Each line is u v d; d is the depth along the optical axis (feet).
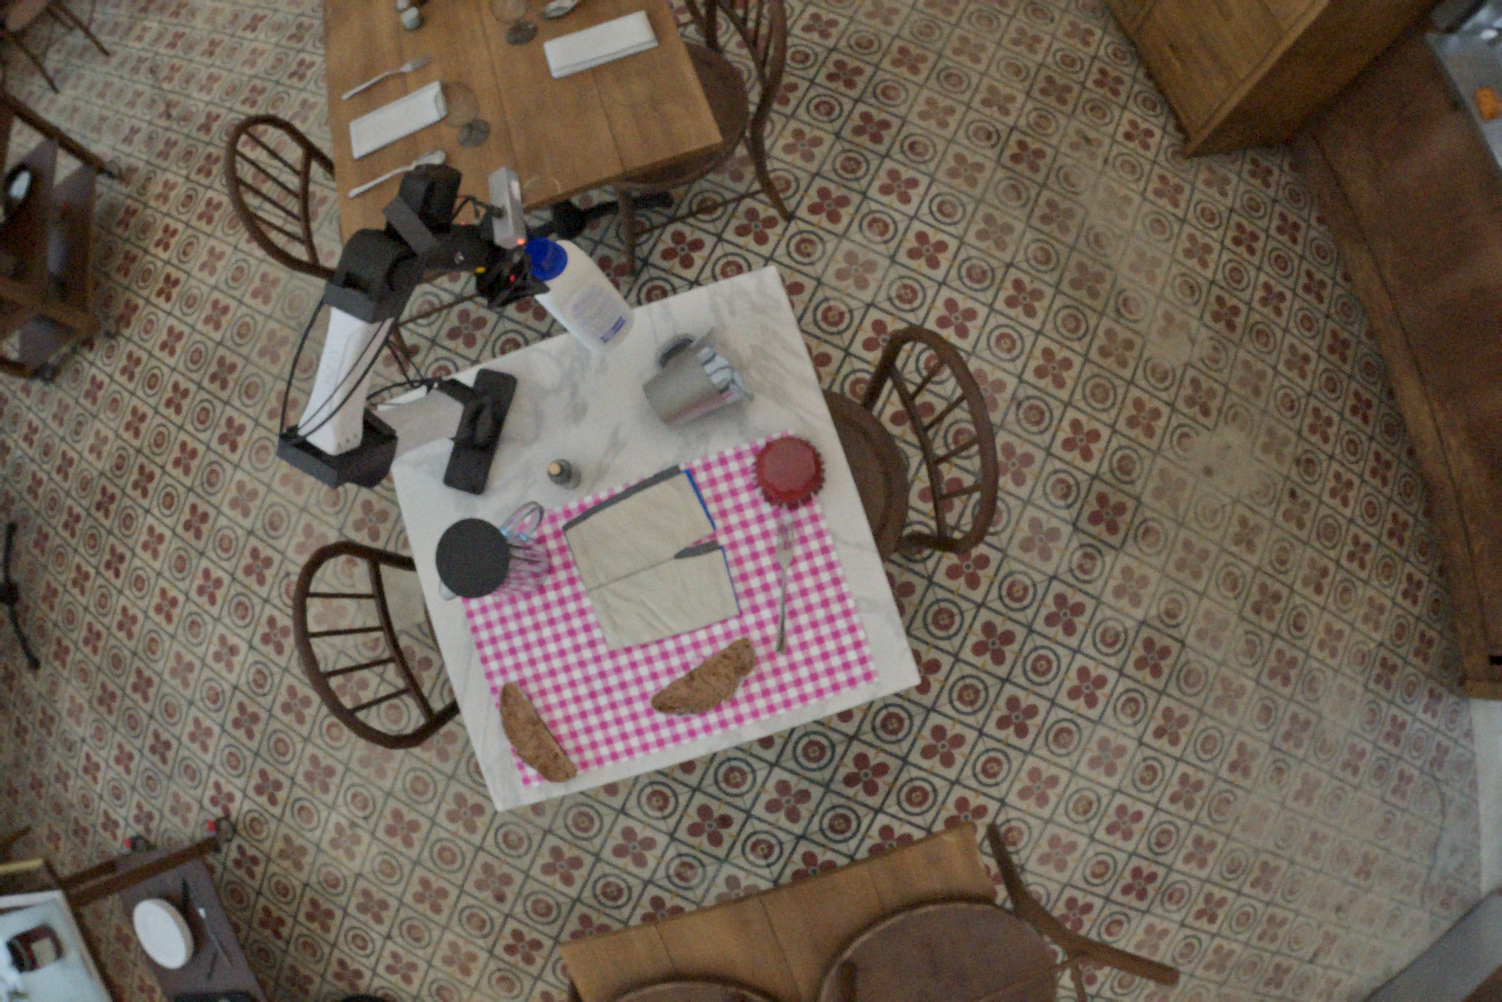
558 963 6.276
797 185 6.926
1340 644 6.550
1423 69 4.678
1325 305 6.873
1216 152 6.972
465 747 6.459
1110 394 6.761
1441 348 5.924
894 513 5.139
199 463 6.681
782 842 6.400
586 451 4.210
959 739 6.484
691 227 6.884
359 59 4.463
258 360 6.776
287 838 6.349
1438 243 5.472
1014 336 6.803
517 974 6.258
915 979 3.839
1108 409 6.748
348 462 2.787
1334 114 6.139
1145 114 7.047
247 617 6.546
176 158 7.018
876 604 4.142
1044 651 6.553
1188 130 6.713
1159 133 7.027
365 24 4.495
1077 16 7.161
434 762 6.443
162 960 5.329
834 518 4.182
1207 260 6.896
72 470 6.672
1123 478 6.691
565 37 4.432
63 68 7.242
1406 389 6.591
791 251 6.865
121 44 7.240
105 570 6.573
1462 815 6.350
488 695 4.088
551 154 4.375
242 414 6.726
